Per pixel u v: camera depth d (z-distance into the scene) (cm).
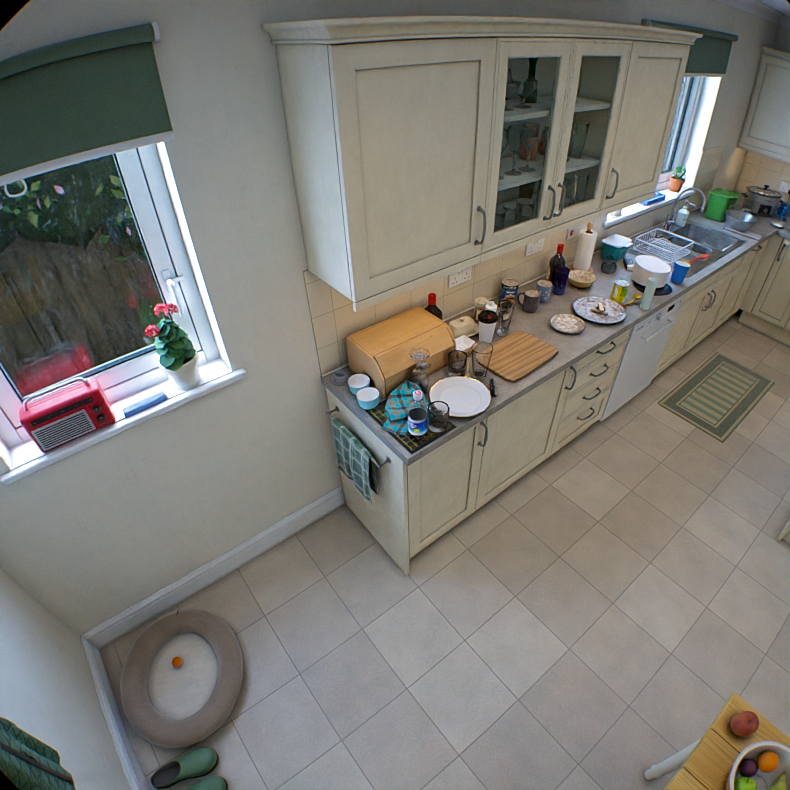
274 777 165.1
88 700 161.4
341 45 107.0
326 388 205.5
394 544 223.2
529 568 231.5
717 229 328.8
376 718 182.1
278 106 135.2
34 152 101.7
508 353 211.0
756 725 106.3
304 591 224.3
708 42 252.2
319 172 135.6
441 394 192.3
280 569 233.2
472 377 201.1
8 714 103.4
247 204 145.8
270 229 155.1
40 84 94.5
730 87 300.0
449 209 158.5
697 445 290.6
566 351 214.2
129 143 114.4
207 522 206.6
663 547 237.4
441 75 129.0
